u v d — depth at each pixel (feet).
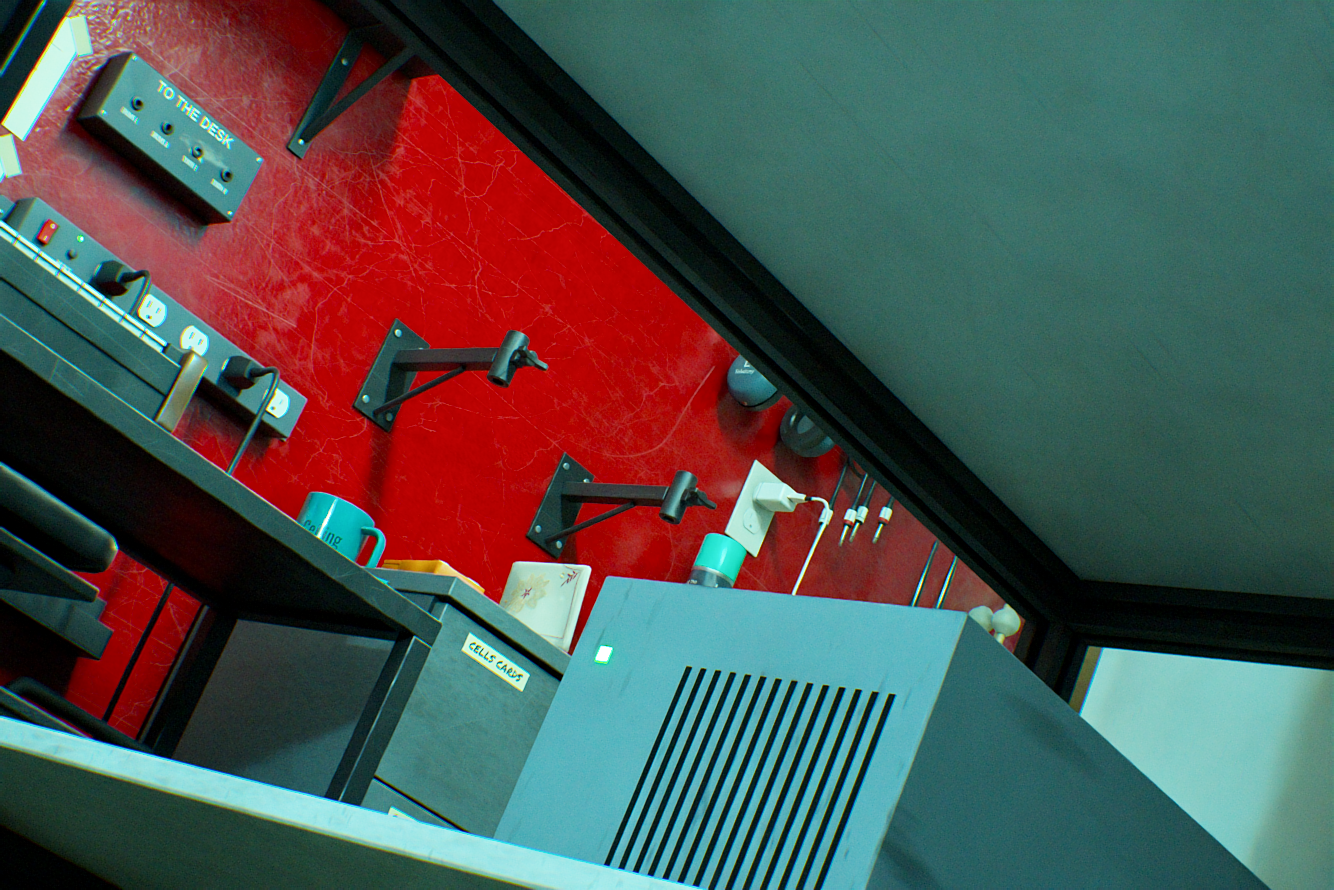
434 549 8.708
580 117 5.128
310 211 8.278
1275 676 10.431
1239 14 3.924
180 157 7.706
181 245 7.884
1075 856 3.594
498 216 8.920
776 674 3.534
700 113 5.016
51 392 5.800
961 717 3.360
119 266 7.437
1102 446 5.746
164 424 6.052
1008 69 4.377
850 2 4.384
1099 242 4.835
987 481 6.240
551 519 9.117
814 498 9.756
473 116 8.823
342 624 6.860
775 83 4.773
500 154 8.924
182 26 7.871
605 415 9.340
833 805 3.316
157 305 7.660
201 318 7.948
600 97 5.130
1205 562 6.149
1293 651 6.065
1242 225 4.543
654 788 3.561
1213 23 3.978
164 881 3.739
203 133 7.771
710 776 3.503
